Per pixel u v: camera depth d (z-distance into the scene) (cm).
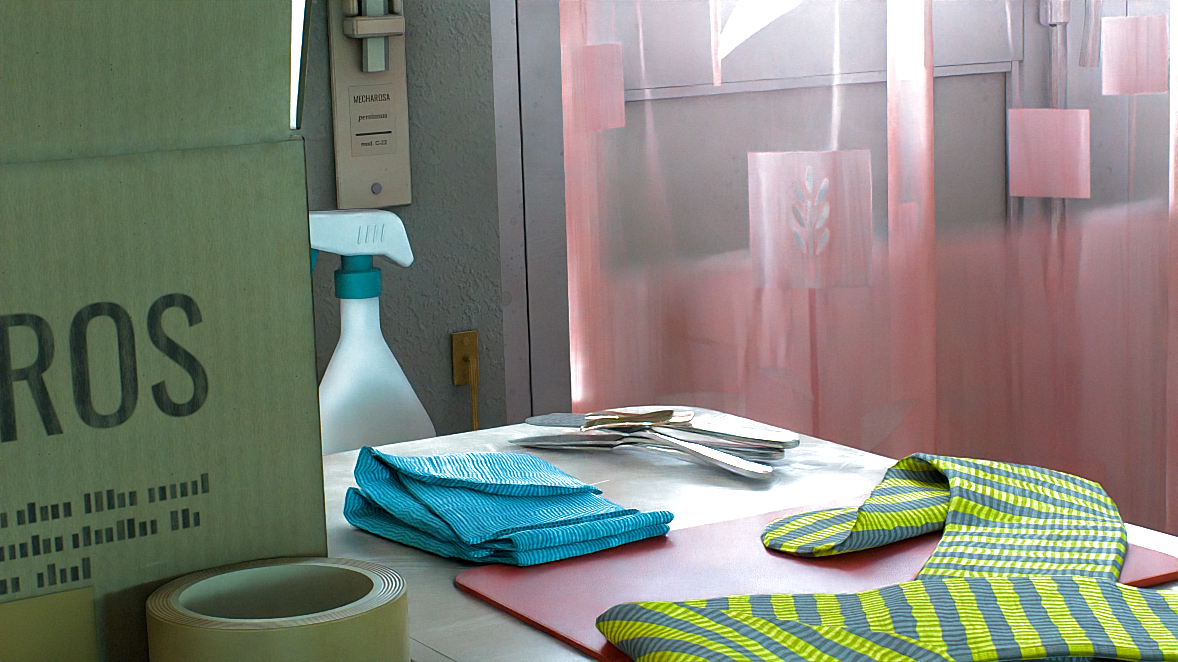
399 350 163.5
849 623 93.0
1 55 82.3
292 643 81.8
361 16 155.9
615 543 107.8
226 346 89.6
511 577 103.5
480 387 167.7
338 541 112.0
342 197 158.7
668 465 126.4
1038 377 175.6
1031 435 176.8
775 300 157.3
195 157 87.9
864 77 187.2
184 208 87.8
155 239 87.3
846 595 97.3
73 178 85.2
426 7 161.0
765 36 180.4
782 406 158.5
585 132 151.1
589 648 92.7
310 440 92.3
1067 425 175.0
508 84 167.8
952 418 178.3
